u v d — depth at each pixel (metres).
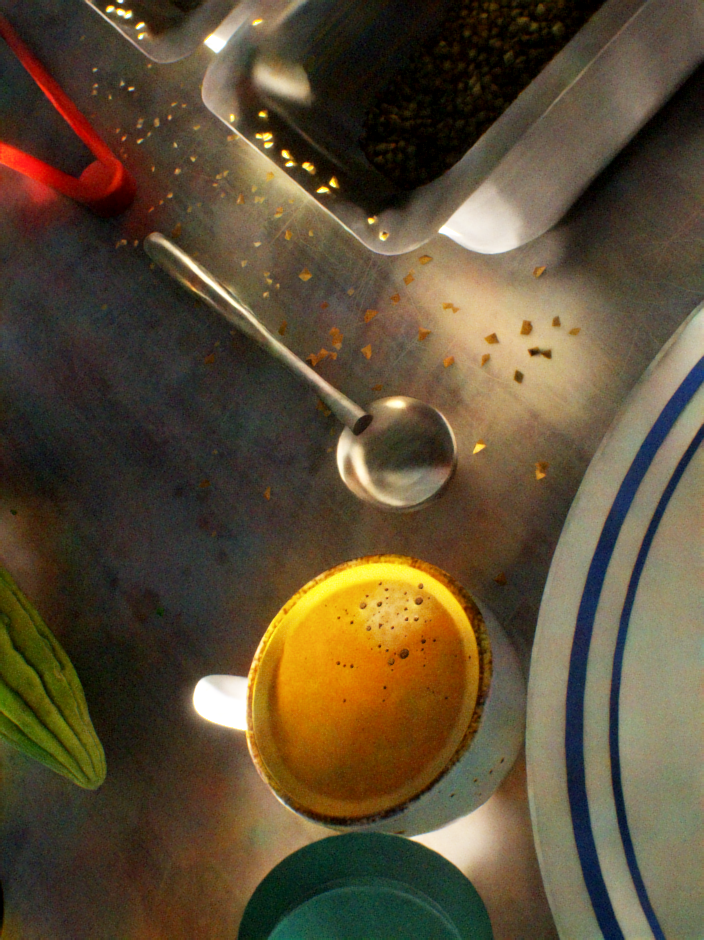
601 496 0.350
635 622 0.340
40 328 0.563
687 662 0.334
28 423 0.549
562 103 0.426
